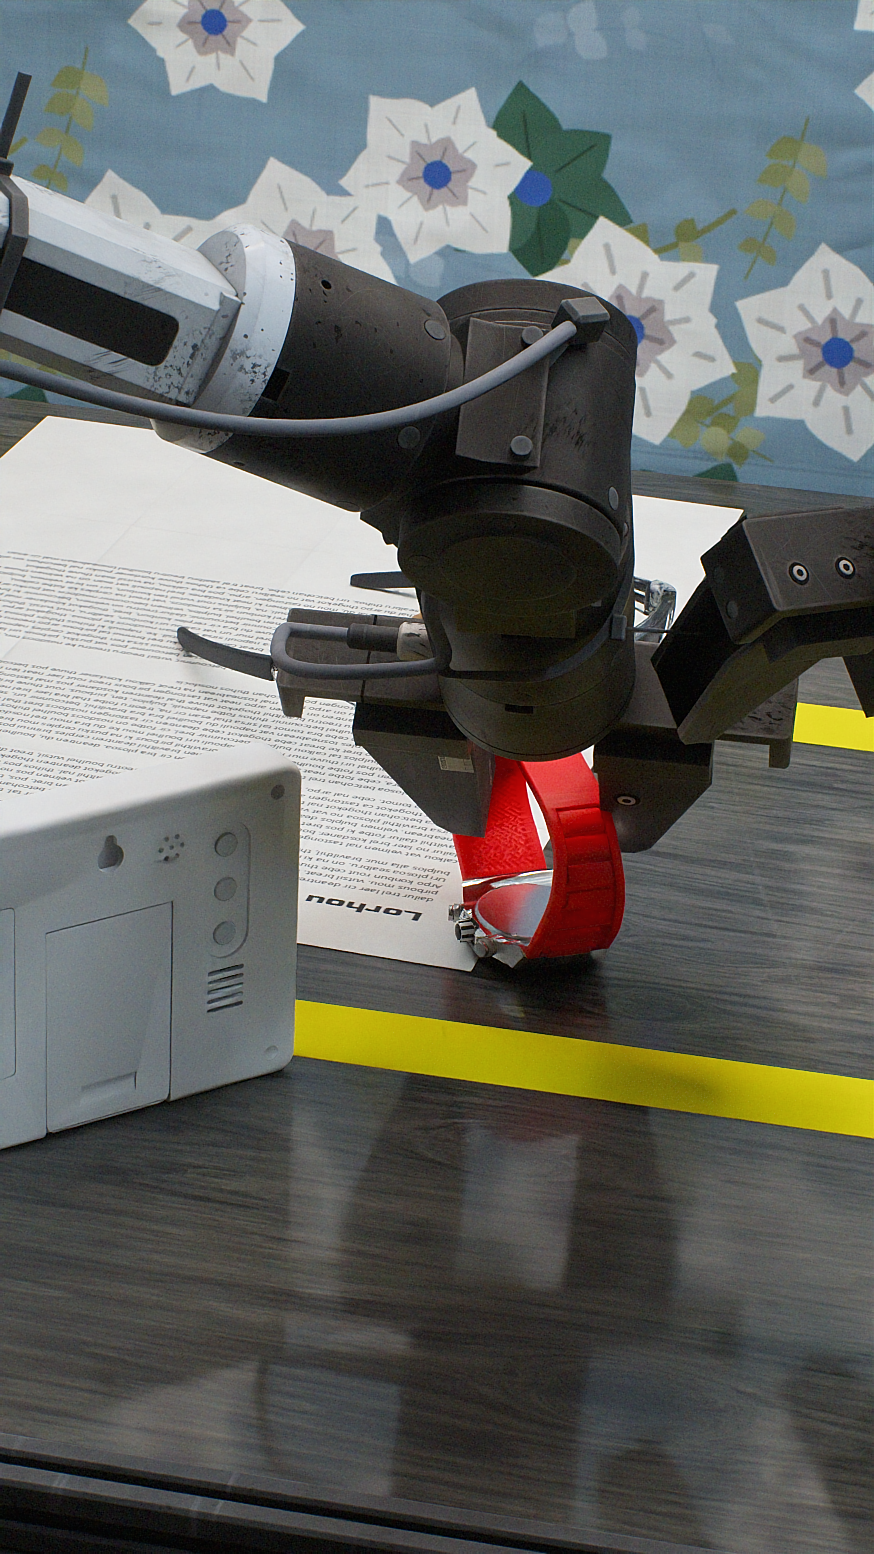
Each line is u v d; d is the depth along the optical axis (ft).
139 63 5.261
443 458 3.267
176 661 4.691
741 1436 3.281
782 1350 3.401
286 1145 3.683
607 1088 3.803
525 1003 3.954
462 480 3.283
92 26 5.255
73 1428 3.254
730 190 5.154
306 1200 3.595
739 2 5.051
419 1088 3.790
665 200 5.179
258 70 5.229
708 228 5.182
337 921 4.096
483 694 3.615
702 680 3.608
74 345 3.136
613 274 5.236
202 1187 3.609
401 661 3.778
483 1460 3.236
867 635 3.386
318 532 5.085
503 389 3.285
